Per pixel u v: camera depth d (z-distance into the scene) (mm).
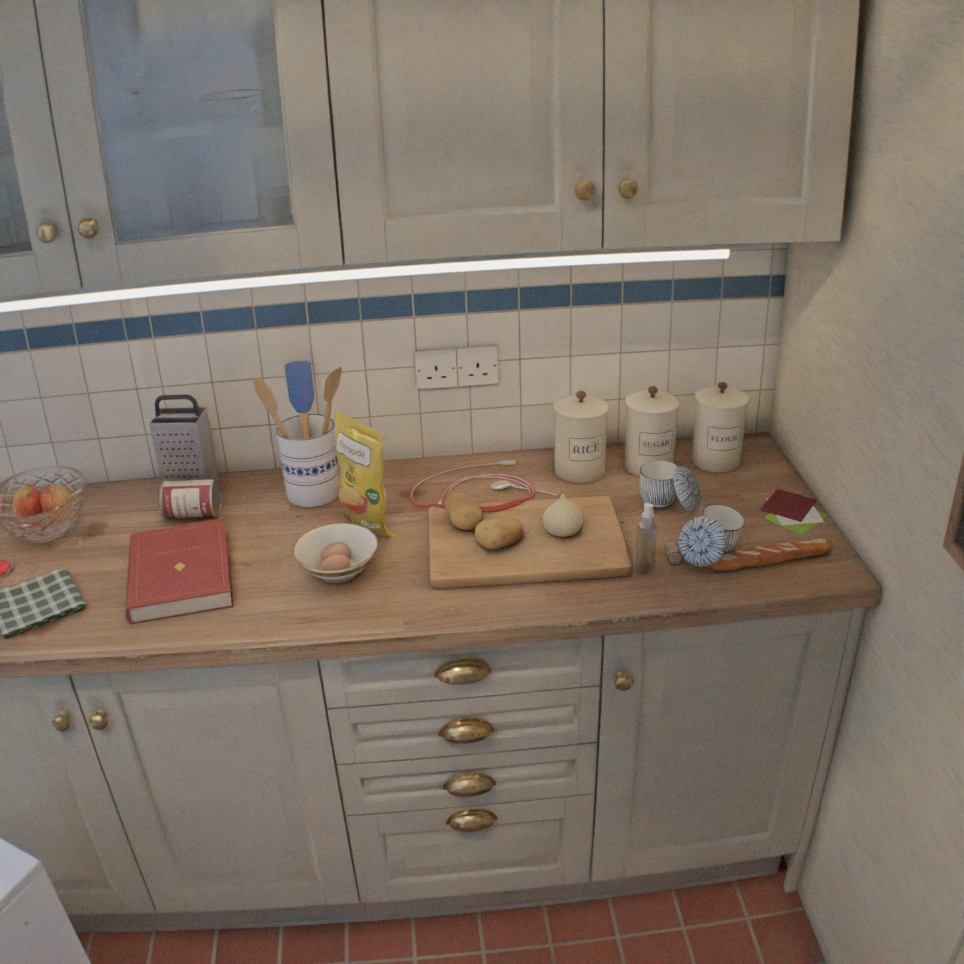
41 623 1689
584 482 2060
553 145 1583
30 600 1744
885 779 1713
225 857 1940
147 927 2135
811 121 1589
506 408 2147
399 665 1735
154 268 1611
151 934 2131
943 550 1478
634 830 2013
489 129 1555
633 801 1969
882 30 1492
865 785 1801
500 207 1626
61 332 1965
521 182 1602
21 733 1739
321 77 1490
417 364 2068
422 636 1652
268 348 2030
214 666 1646
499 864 2023
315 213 1595
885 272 1599
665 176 1619
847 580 1727
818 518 1908
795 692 1865
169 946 2103
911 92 1432
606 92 1540
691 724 1868
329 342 2037
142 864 1933
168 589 1720
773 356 2143
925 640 1550
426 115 1536
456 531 1881
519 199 1621
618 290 2037
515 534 1810
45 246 1571
